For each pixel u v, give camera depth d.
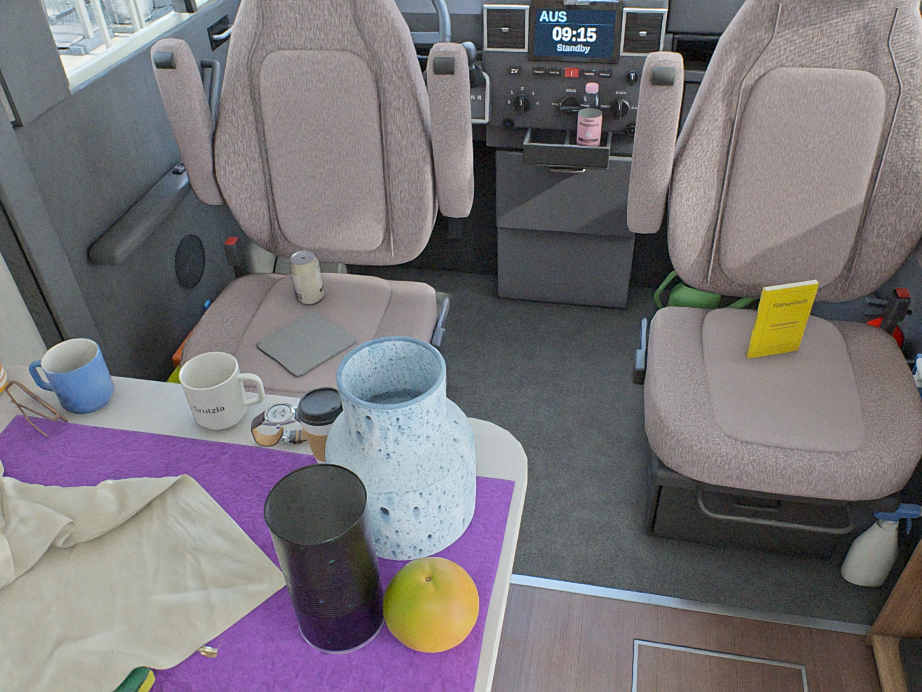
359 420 0.845
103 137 1.635
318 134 1.696
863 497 1.425
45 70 1.430
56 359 1.161
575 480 1.990
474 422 1.126
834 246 1.599
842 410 1.469
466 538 0.967
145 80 1.759
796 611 1.683
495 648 0.857
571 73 2.016
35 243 1.408
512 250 2.475
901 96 1.439
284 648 0.861
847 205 1.552
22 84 1.378
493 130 2.220
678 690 1.558
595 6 1.932
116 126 1.674
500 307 2.571
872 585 1.716
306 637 0.858
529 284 2.544
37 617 0.897
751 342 1.568
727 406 1.489
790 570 1.762
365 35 1.584
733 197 1.591
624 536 1.852
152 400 1.185
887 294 2.201
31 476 1.071
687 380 1.546
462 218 2.688
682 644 1.634
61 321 1.501
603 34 1.956
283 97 1.666
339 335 1.689
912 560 1.433
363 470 0.872
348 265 2.570
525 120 2.147
